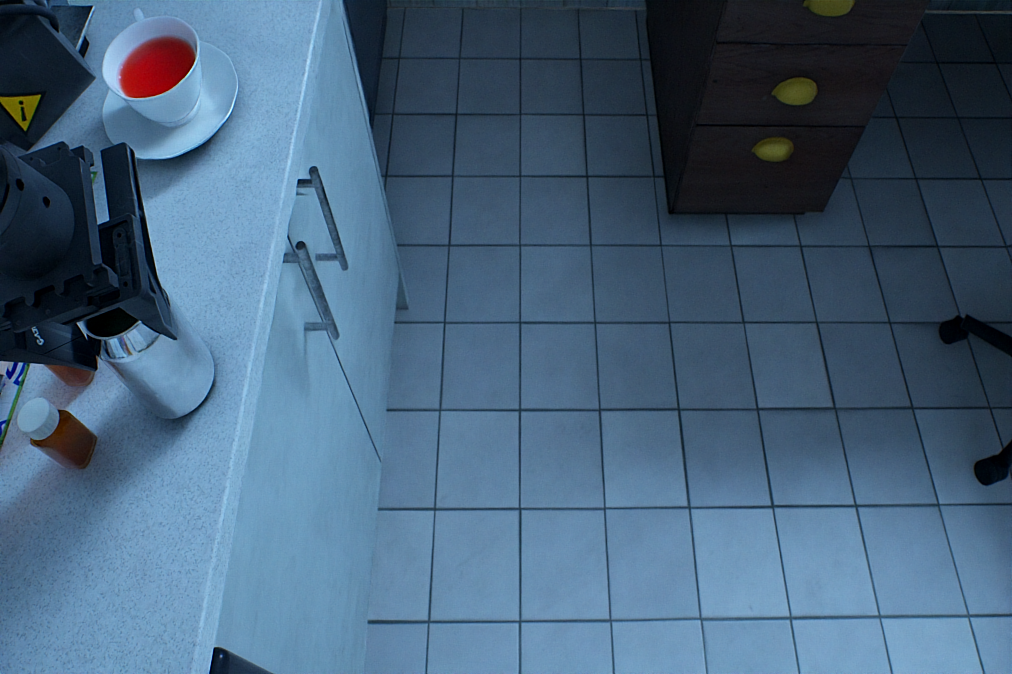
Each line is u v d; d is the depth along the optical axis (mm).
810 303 1720
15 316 423
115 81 682
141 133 712
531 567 1427
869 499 1502
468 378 1614
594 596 1404
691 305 1711
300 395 859
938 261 1783
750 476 1521
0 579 524
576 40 2123
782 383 1622
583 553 1442
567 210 1834
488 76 2047
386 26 2137
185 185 694
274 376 768
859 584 1422
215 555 536
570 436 1555
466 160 1904
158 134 713
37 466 563
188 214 678
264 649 734
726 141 1549
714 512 1484
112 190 458
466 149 1921
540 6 2182
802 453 1546
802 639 1373
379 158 1902
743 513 1484
